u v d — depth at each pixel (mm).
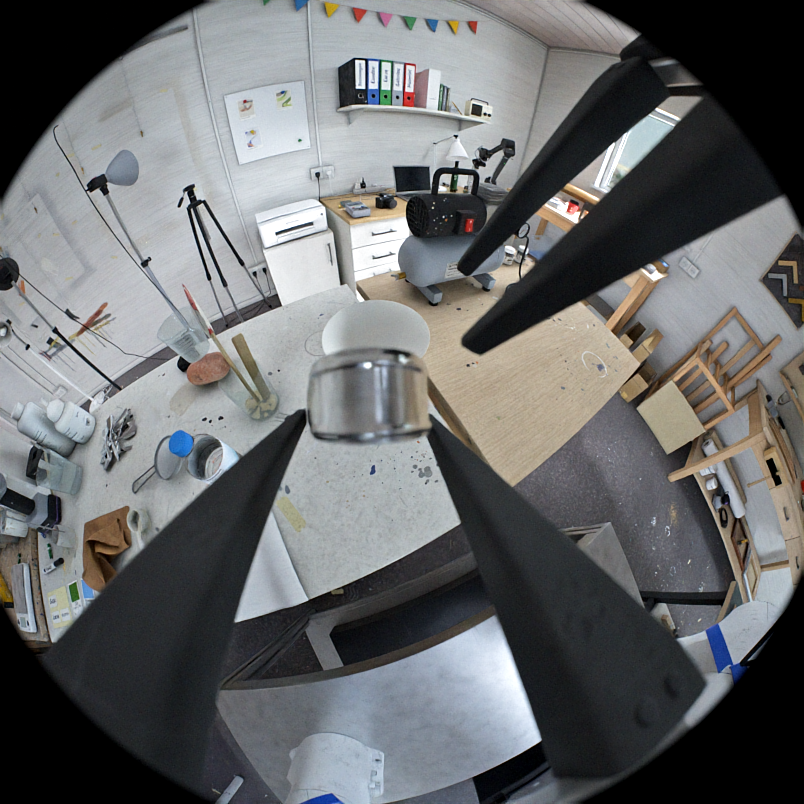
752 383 661
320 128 1005
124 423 376
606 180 1194
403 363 58
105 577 202
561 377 470
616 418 1423
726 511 758
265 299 1759
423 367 66
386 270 1602
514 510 53
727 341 813
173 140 594
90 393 1333
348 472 363
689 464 1006
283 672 677
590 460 1266
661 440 1294
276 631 792
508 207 72
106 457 328
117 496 294
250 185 1131
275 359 469
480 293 600
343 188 1475
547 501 1152
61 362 945
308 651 757
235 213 1234
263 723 183
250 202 1230
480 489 62
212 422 393
